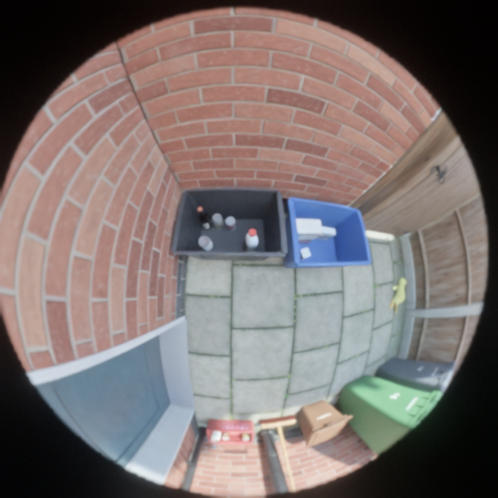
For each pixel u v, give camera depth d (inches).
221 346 33.73
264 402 28.10
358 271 39.35
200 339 34.08
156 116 12.11
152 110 10.83
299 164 23.68
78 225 7.17
